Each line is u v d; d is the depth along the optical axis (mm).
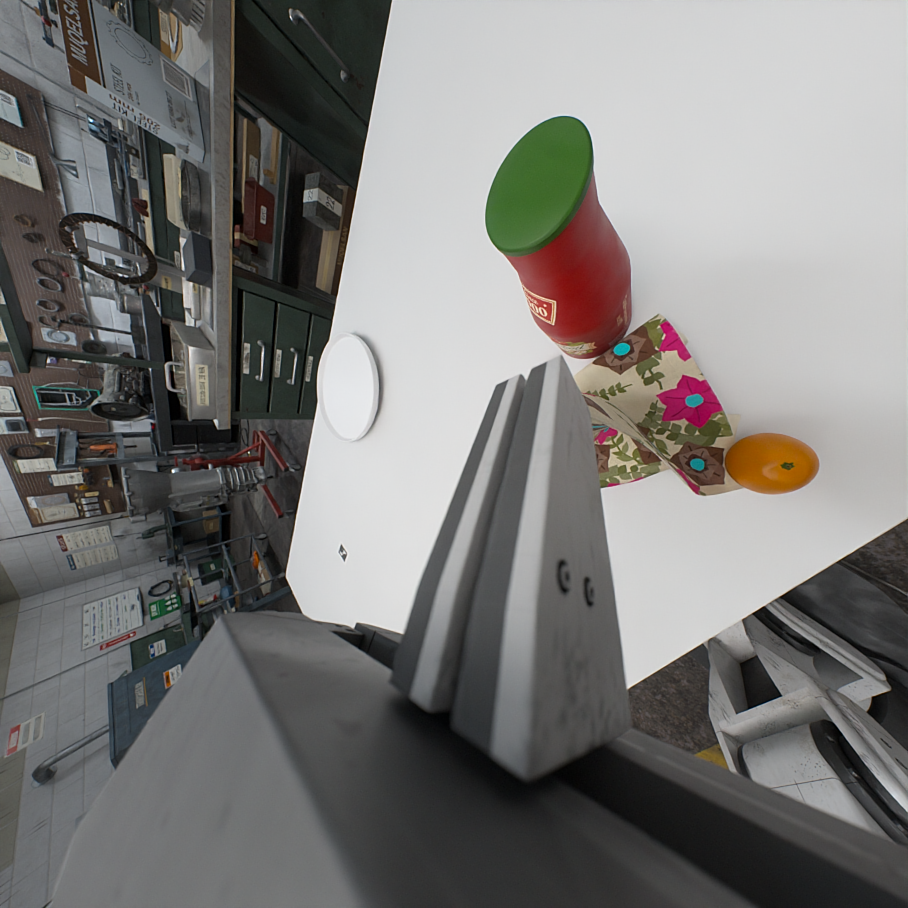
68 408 3440
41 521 3801
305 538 878
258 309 913
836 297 187
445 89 366
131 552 4908
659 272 245
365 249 515
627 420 159
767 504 218
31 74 2311
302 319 1028
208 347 893
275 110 956
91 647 3984
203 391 933
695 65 217
